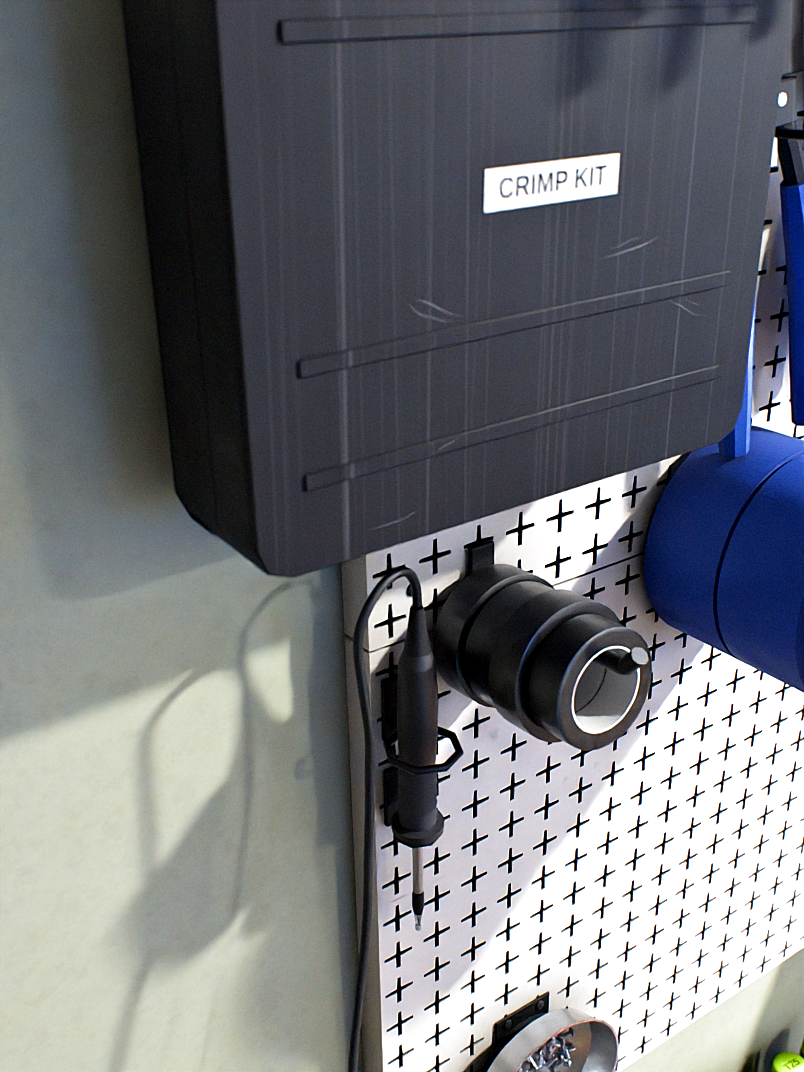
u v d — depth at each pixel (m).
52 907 0.499
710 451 0.593
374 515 0.412
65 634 0.457
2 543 0.428
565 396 0.446
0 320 0.400
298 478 0.387
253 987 0.588
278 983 0.598
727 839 0.771
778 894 0.842
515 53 0.377
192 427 0.406
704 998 0.831
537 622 0.490
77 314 0.415
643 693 0.504
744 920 0.825
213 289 0.362
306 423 0.381
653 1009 0.793
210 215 0.350
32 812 0.476
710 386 0.495
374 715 0.540
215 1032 0.584
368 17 0.341
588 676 0.523
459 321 0.403
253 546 0.389
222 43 0.320
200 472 0.411
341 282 0.370
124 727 0.488
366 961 0.520
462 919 0.668
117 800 0.499
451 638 0.523
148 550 0.465
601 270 0.433
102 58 0.389
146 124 0.371
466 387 0.416
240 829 0.546
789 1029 0.990
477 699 0.534
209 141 0.338
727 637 0.577
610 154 0.416
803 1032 1.010
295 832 0.567
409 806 0.540
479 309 0.406
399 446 0.407
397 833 0.547
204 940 0.557
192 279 0.373
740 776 0.752
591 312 0.437
